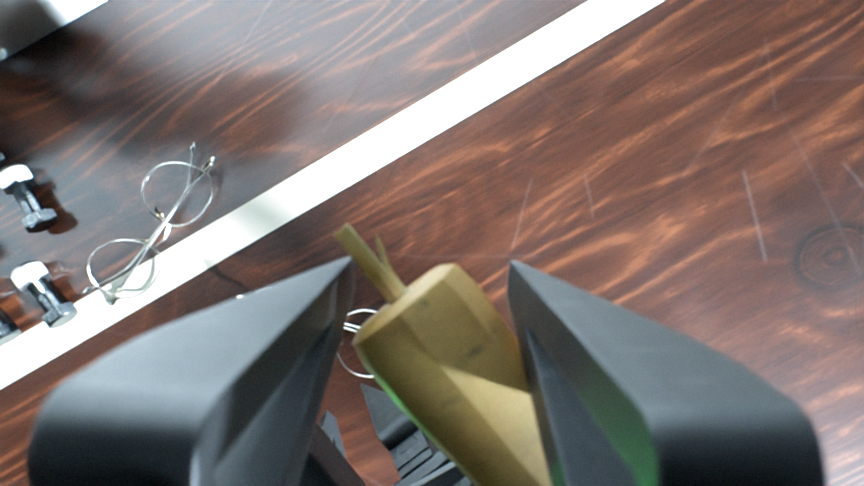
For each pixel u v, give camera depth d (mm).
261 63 481
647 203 448
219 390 74
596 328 99
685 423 71
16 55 499
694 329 440
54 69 495
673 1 455
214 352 85
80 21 496
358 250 134
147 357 82
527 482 125
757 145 444
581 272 449
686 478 69
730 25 451
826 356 431
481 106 463
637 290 445
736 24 450
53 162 491
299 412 113
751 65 448
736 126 446
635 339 94
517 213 456
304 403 114
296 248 469
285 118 476
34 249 487
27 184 478
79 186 487
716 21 452
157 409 71
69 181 488
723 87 448
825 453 427
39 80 496
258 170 475
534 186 456
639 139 451
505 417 125
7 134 495
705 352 89
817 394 430
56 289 484
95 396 72
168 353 84
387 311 127
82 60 494
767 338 435
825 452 427
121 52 491
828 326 432
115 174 485
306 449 116
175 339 89
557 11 462
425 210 462
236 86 481
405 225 463
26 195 473
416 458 296
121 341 477
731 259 440
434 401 125
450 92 466
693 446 69
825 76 443
